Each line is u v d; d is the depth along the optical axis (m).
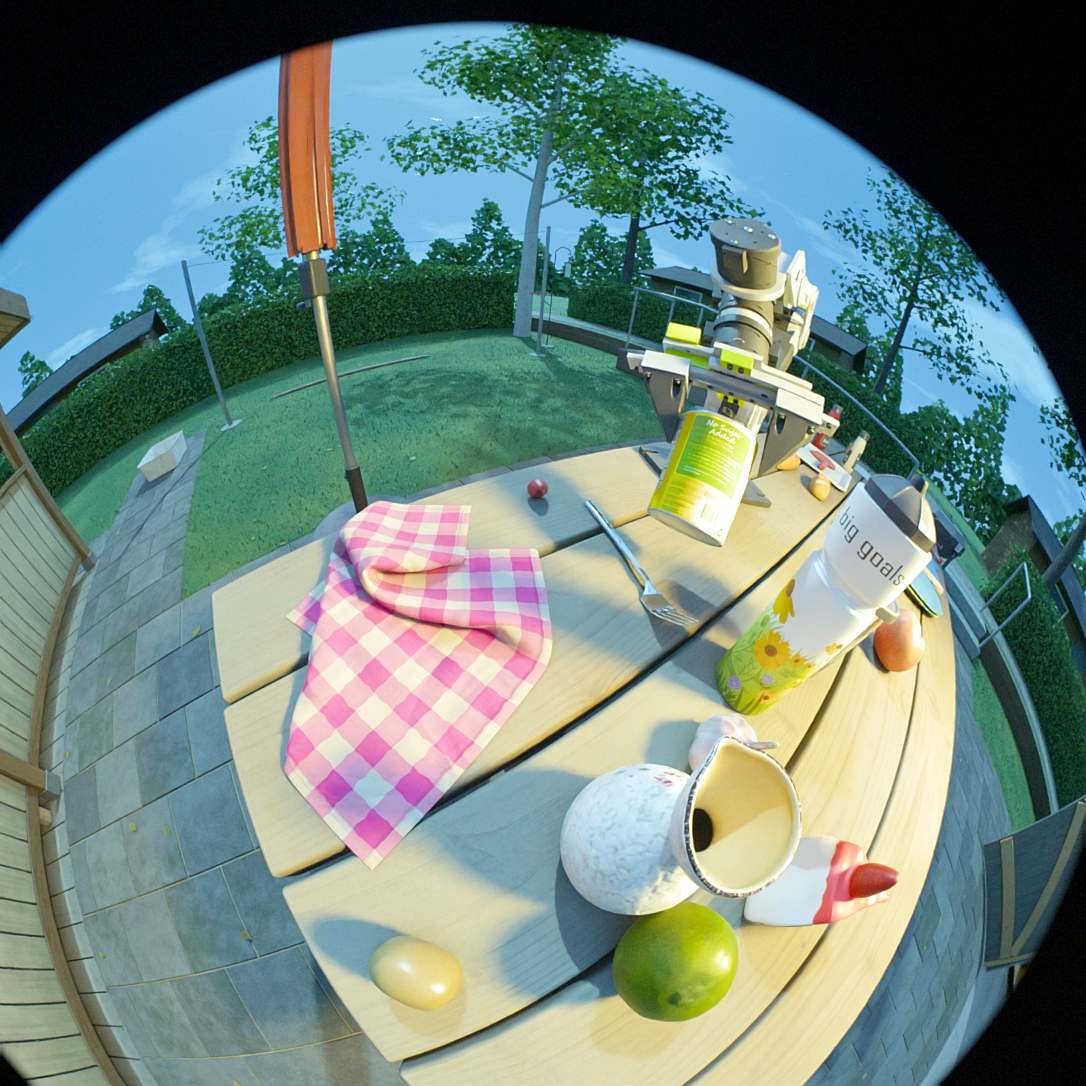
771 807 0.096
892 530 0.090
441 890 0.180
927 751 0.200
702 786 0.111
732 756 0.104
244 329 3.109
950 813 0.623
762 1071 0.071
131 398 2.651
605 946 0.159
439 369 2.987
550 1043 0.122
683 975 0.097
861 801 0.188
